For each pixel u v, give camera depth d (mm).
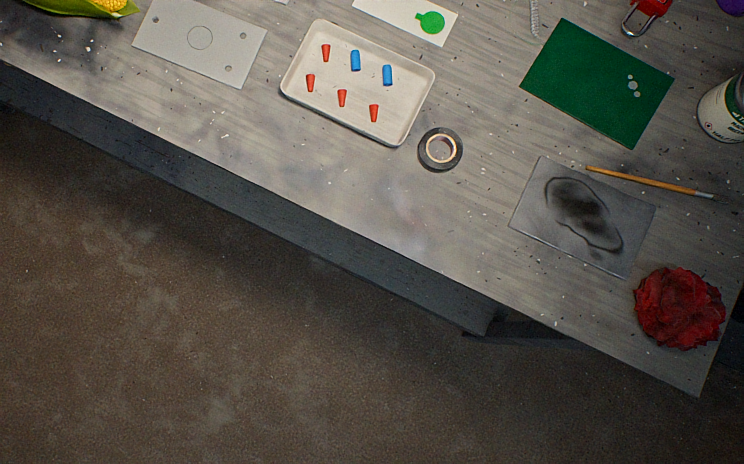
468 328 1381
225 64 777
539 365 1584
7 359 1576
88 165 1665
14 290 1606
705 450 1553
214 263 1622
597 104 773
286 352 1584
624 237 740
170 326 1593
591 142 768
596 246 737
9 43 784
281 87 752
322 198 754
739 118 715
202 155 762
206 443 1544
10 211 1641
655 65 786
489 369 1581
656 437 1557
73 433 1546
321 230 1416
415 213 751
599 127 768
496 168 762
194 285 1611
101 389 1565
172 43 782
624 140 765
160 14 788
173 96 775
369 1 798
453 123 772
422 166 761
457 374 1578
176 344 1585
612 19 797
